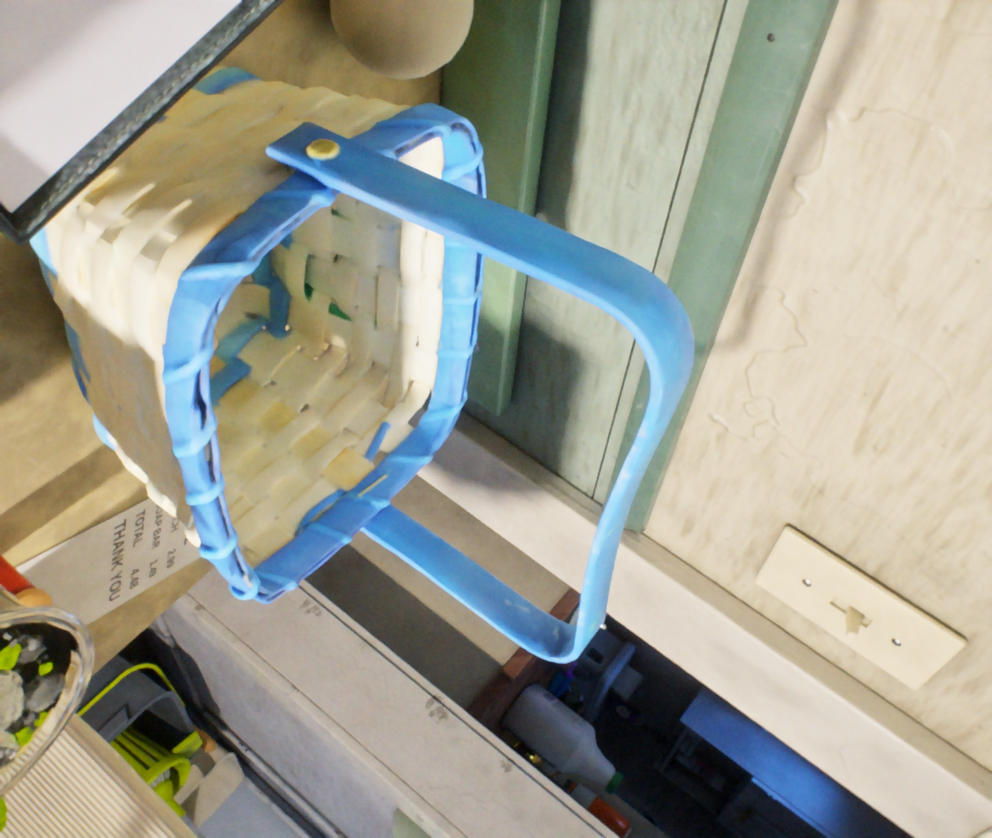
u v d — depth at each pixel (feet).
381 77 1.588
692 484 2.081
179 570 1.927
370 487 1.485
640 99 1.545
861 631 1.989
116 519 1.664
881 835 12.166
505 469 2.419
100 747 1.387
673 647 2.432
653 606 2.370
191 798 8.817
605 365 2.020
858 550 1.874
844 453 1.739
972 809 2.043
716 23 1.380
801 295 1.582
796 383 1.708
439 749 5.609
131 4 0.766
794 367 1.688
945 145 1.278
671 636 2.405
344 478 1.493
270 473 1.460
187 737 7.527
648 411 0.919
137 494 1.679
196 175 1.049
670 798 14.539
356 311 1.526
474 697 6.239
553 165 1.759
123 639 1.901
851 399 1.650
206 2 0.826
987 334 1.410
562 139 1.705
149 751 7.366
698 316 1.727
